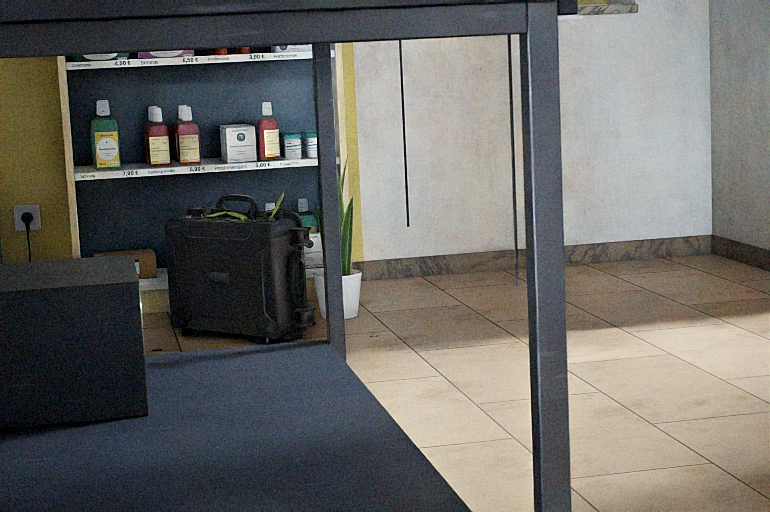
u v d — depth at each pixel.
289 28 1.401
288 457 2.097
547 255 1.485
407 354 3.817
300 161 4.606
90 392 2.349
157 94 4.786
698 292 4.518
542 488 1.518
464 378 3.519
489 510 2.529
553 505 1.523
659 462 2.764
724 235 5.182
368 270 5.019
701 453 2.810
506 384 3.438
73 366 2.338
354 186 4.980
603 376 3.474
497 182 5.085
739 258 5.053
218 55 4.576
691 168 5.230
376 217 5.011
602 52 5.103
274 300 3.973
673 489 2.598
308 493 1.924
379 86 4.952
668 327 4.009
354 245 5.007
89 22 1.362
